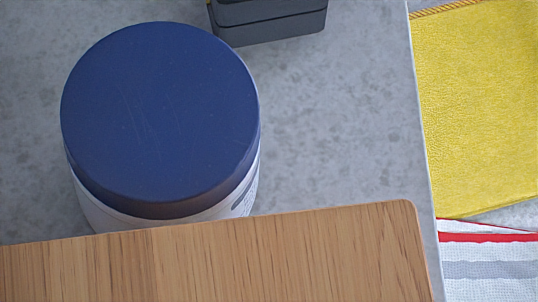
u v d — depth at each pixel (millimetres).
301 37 590
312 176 566
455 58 1107
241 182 509
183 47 506
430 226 559
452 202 1054
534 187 1062
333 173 567
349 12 596
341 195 563
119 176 486
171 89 500
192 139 492
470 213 1062
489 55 1109
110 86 499
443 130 1083
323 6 570
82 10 591
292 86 581
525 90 1098
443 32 1114
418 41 1111
